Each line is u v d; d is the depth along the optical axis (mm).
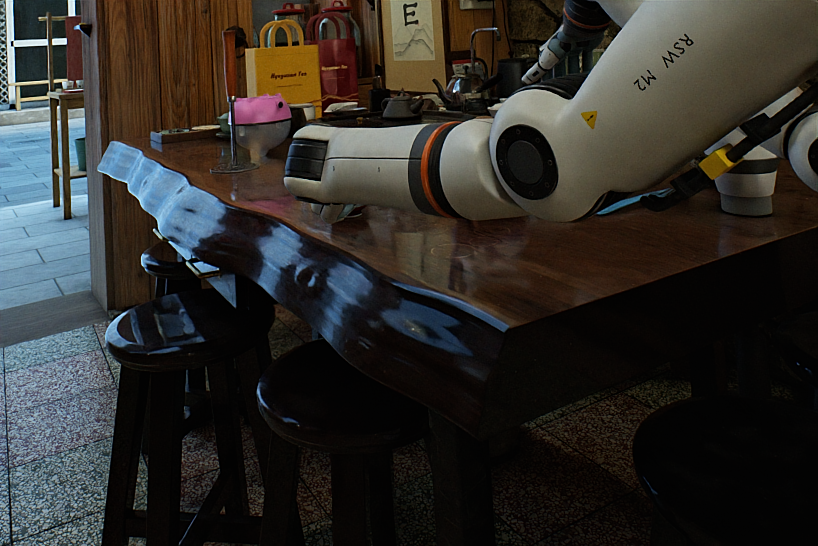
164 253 1670
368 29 3343
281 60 2173
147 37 2780
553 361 625
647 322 687
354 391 966
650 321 689
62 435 1853
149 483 1111
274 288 927
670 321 703
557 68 986
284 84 2171
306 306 848
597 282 699
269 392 973
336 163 631
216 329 1204
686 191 386
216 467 1672
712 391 1242
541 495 1504
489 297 677
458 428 805
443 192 521
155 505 1103
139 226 2714
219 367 1364
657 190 1065
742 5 333
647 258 762
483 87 2131
